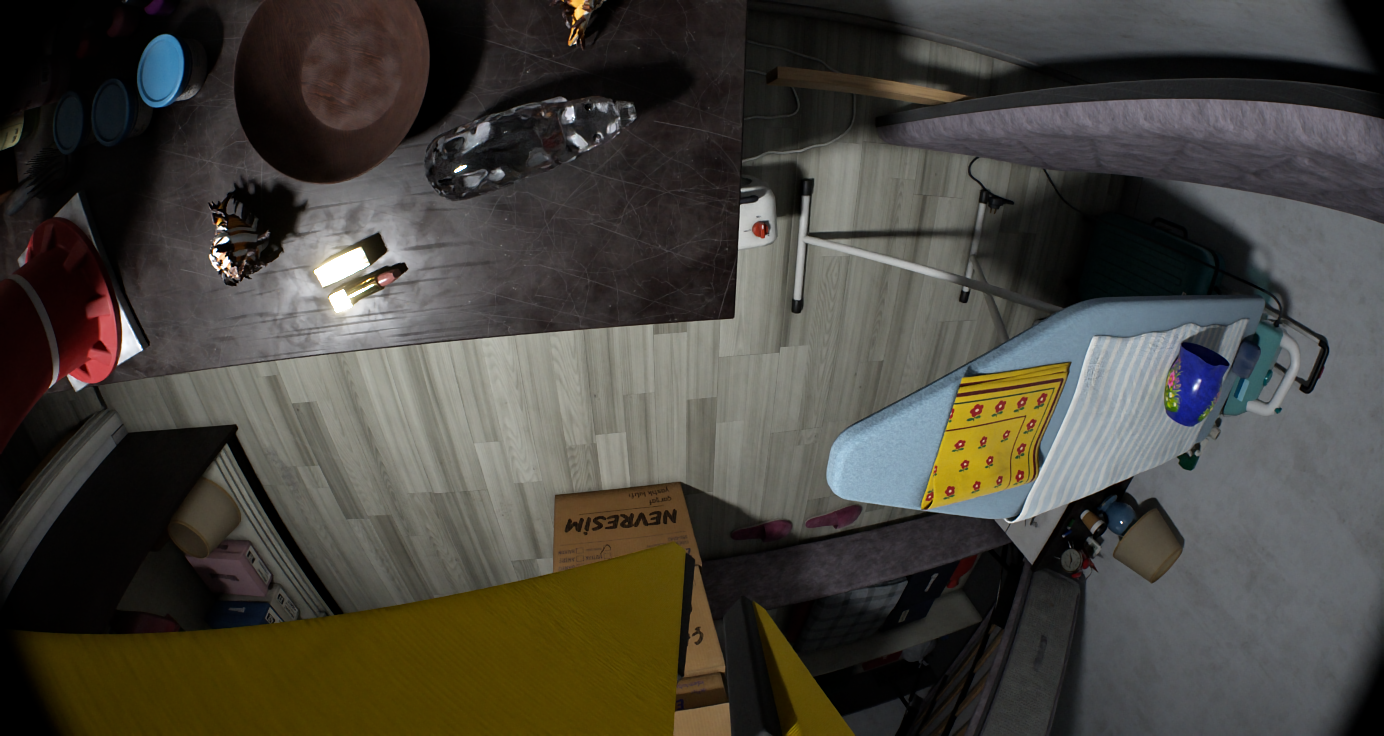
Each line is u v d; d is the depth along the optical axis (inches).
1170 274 44.95
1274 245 34.90
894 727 101.09
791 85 34.58
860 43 42.44
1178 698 45.51
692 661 42.92
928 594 84.14
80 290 10.42
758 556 72.68
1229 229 41.24
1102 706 60.32
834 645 83.13
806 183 47.96
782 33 40.87
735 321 55.42
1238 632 38.23
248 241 12.15
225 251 11.21
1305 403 32.28
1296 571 31.13
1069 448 24.98
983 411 21.01
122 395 39.98
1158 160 26.58
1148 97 18.22
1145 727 50.08
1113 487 59.14
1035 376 20.84
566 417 56.97
